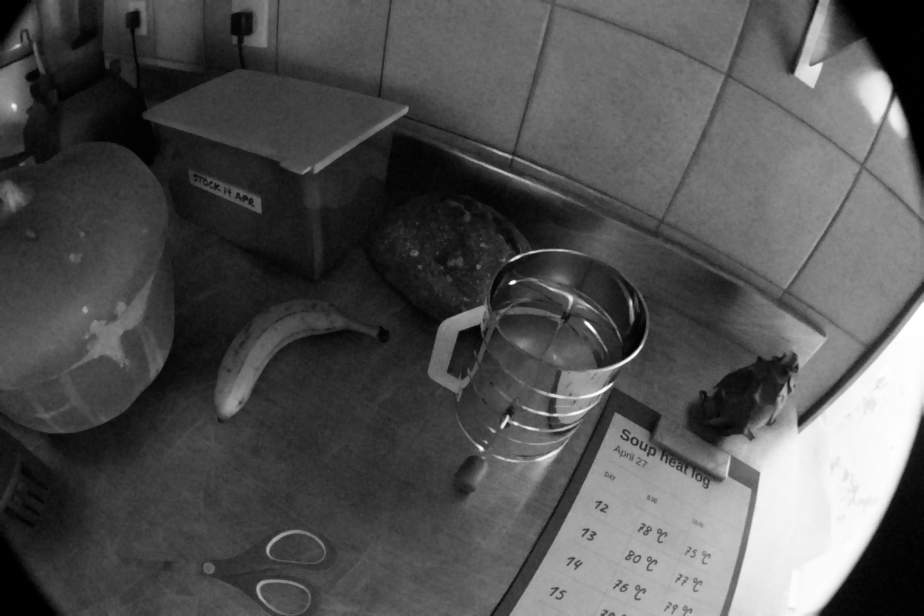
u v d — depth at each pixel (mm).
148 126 546
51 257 197
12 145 543
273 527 285
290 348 405
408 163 591
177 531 261
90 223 226
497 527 313
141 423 316
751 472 358
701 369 461
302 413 360
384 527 302
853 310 388
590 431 387
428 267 427
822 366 455
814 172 344
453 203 446
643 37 371
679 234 483
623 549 300
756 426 358
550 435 321
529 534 311
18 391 196
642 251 503
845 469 1210
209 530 270
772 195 390
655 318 512
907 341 1068
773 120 344
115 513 253
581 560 292
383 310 457
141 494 273
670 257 487
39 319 183
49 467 256
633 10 357
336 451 341
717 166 411
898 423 965
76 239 217
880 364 1235
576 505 328
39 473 231
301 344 410
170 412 332
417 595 266
